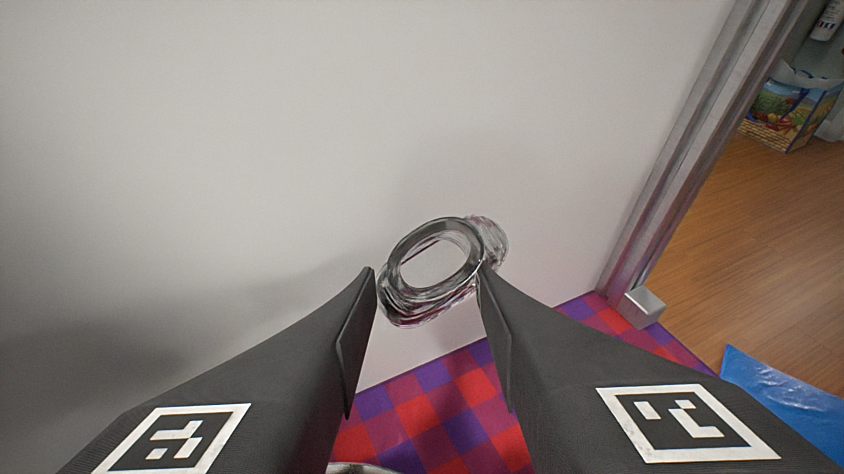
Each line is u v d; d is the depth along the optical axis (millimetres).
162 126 163
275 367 93
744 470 57
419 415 350
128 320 211
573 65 241
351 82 187
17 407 213
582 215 350
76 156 156
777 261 1565
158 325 221
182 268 206
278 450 71
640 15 241
